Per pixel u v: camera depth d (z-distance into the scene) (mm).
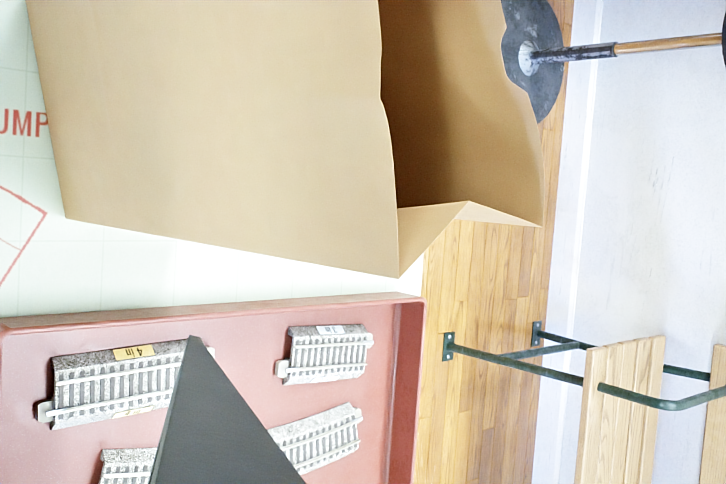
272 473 80
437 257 1942
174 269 499
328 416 593
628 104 2117
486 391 2140
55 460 454
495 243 2099
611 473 1783
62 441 456
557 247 2278
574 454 2243
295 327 565
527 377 2271
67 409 446
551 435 2291
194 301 512
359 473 630
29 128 429
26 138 428
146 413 492
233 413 93
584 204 2221
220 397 97
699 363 1962
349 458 620
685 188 1993
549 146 2226
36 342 440
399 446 639
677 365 2007
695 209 1972
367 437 632
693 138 1977
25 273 435
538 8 2087
